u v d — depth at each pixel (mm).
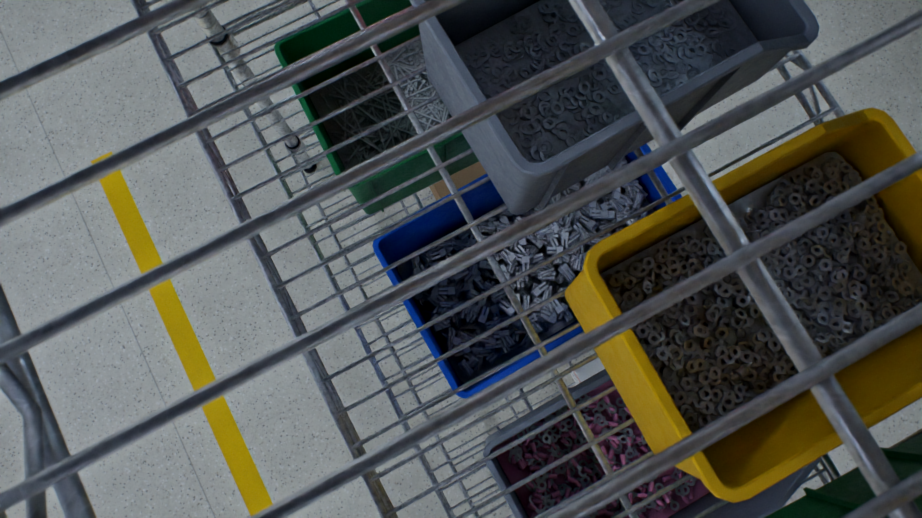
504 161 398
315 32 752
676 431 332
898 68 1496
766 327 439
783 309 126
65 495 141
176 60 1502
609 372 446
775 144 1463
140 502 1325
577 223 812
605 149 411
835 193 447
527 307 793
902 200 432
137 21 133
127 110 1480
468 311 792
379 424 1352
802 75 131
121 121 1475
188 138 1467
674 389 431
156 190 1445
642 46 473
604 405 771
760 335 429
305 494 116
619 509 761
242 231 125
